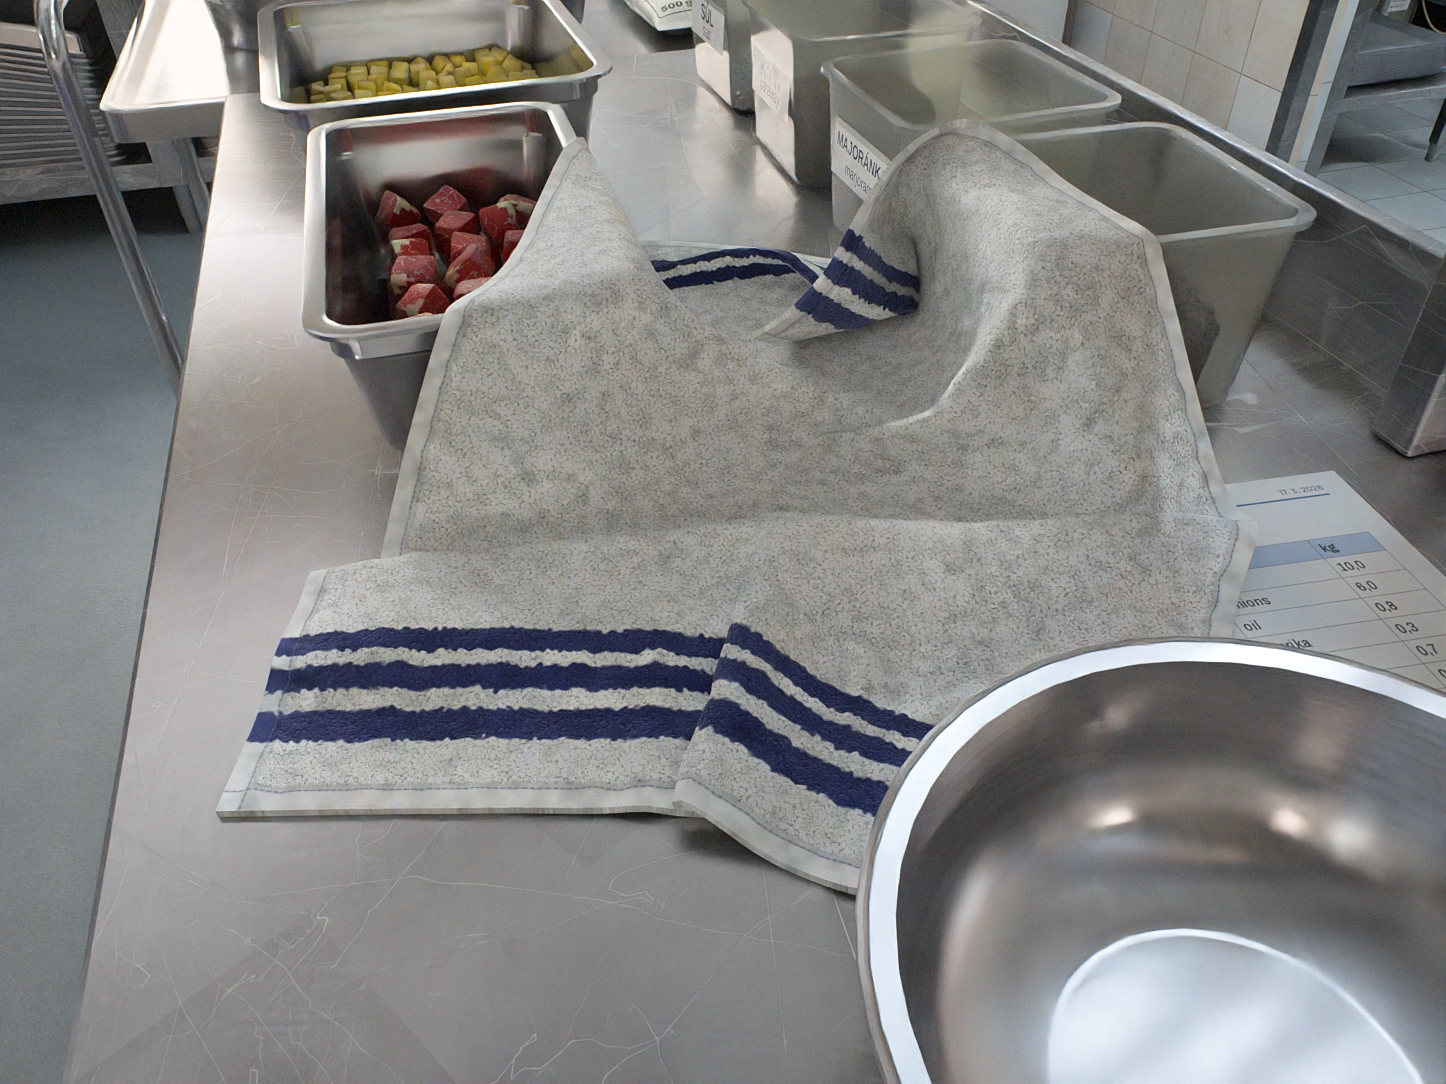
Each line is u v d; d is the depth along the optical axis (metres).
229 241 0.874
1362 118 3.521
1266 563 0.555
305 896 0.419
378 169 0.801
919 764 0.353
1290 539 0.569
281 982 0.393
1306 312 0.717
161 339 1.349
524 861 0.429
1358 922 0.388
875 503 0.594
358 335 0.549
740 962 0.395
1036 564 0.525
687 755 0.447
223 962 0.399
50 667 1.745
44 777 1.577
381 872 0.427
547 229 0.643
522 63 1.064
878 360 0.706
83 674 1.732
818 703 0.480
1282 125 2.937
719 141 1.028
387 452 0.646
